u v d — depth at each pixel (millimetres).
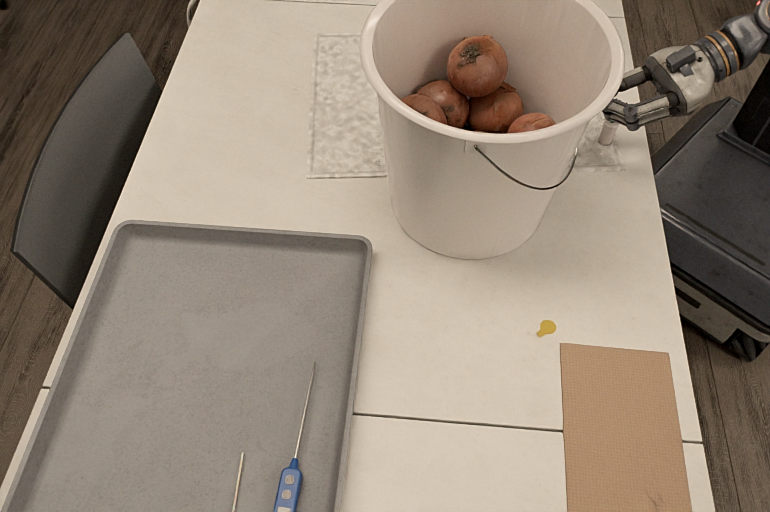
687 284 1519
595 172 952
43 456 717
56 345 1623
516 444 728
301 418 745
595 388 764
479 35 843
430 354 791
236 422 743
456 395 761
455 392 763
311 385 757
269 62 1092
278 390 764
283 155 974
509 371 778
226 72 1079
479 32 840
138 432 737
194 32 1137
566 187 937
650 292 838
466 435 735
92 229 992
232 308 826
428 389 766
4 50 2258
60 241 906
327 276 852
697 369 1578
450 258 869
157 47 2263
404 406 754
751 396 1539
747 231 1483
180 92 1052
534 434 735
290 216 910
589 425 739
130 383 770
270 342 799
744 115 1596
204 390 765
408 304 830
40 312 1676
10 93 2136
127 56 1049
